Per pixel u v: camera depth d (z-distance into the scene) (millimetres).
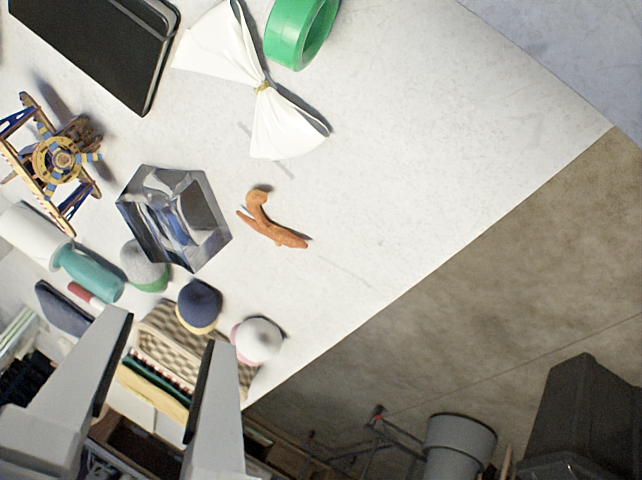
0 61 413
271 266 448
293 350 557
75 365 118
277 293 479
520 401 2000
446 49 233
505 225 1378
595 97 149
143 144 403
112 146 427
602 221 1212
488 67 230
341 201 346
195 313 513
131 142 409
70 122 396
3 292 1135
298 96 296
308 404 3102
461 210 303
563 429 1428
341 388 2688
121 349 132
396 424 2731
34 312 1101
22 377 8588
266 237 419
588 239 1273
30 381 8592
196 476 106
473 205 296
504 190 277
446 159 281
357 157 311
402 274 373
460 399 2206
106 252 606
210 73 311
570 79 149
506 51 220
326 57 268
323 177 337
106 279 601
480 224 304
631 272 1277
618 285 1331
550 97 225
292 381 2930
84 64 339
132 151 418
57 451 96
